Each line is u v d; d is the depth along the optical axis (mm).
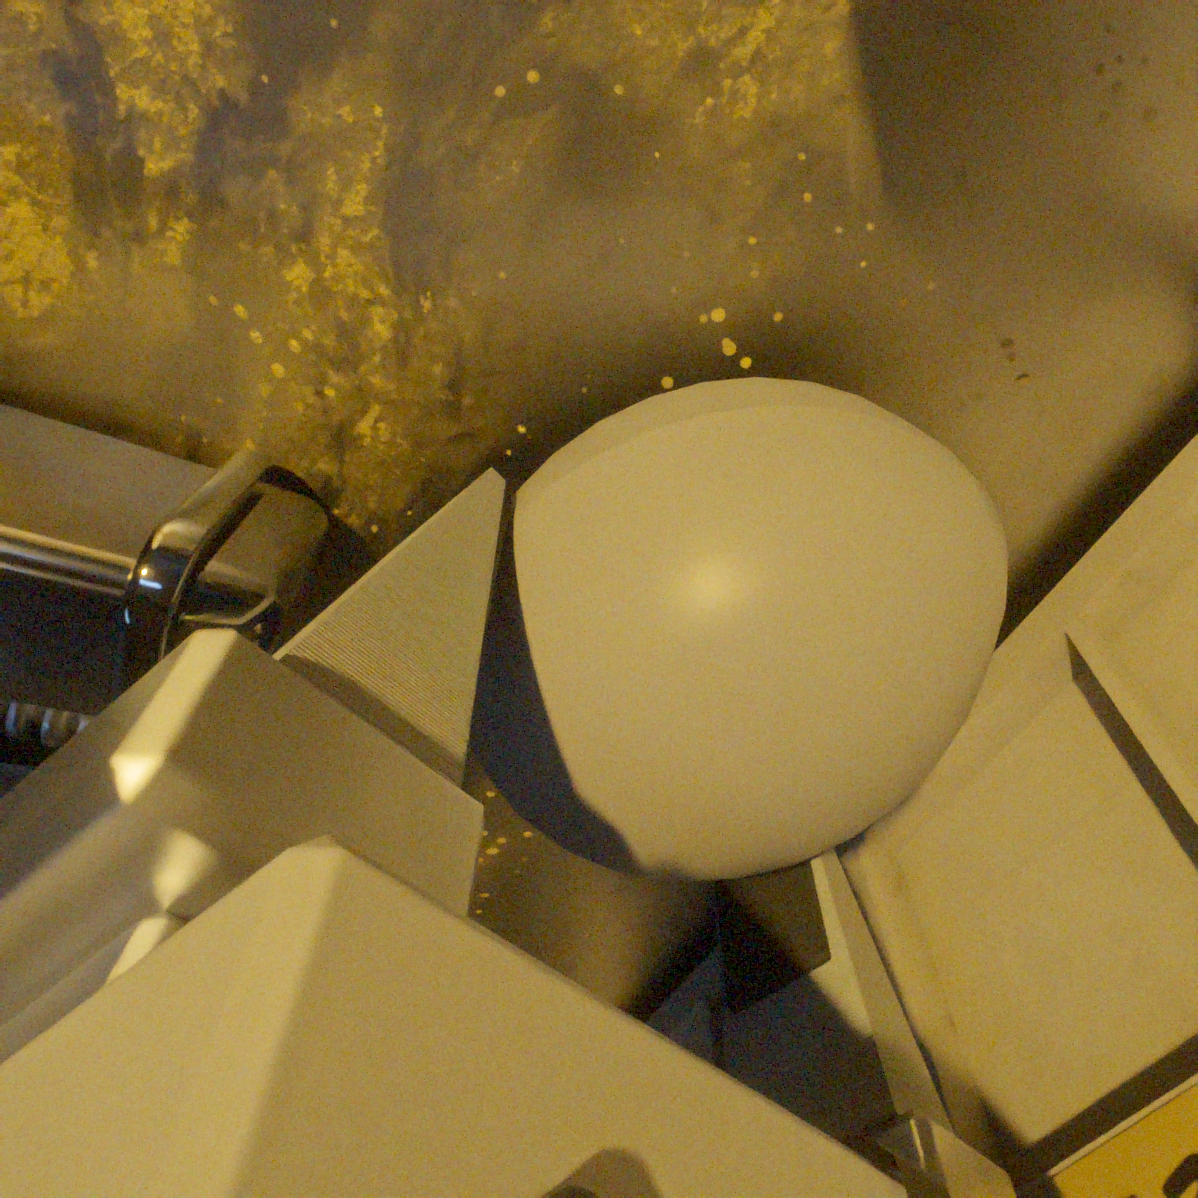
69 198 103
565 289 120
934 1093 101
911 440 102
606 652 86
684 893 206
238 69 99
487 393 126
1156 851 134
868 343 132
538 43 102
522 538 96
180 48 97
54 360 113
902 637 88
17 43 94
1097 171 123
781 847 92
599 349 125
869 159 117
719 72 107
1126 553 149
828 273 125
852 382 135
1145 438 152
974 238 125
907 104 113
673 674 84
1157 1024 125
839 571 86
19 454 101
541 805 94
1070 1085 132
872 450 95
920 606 89
